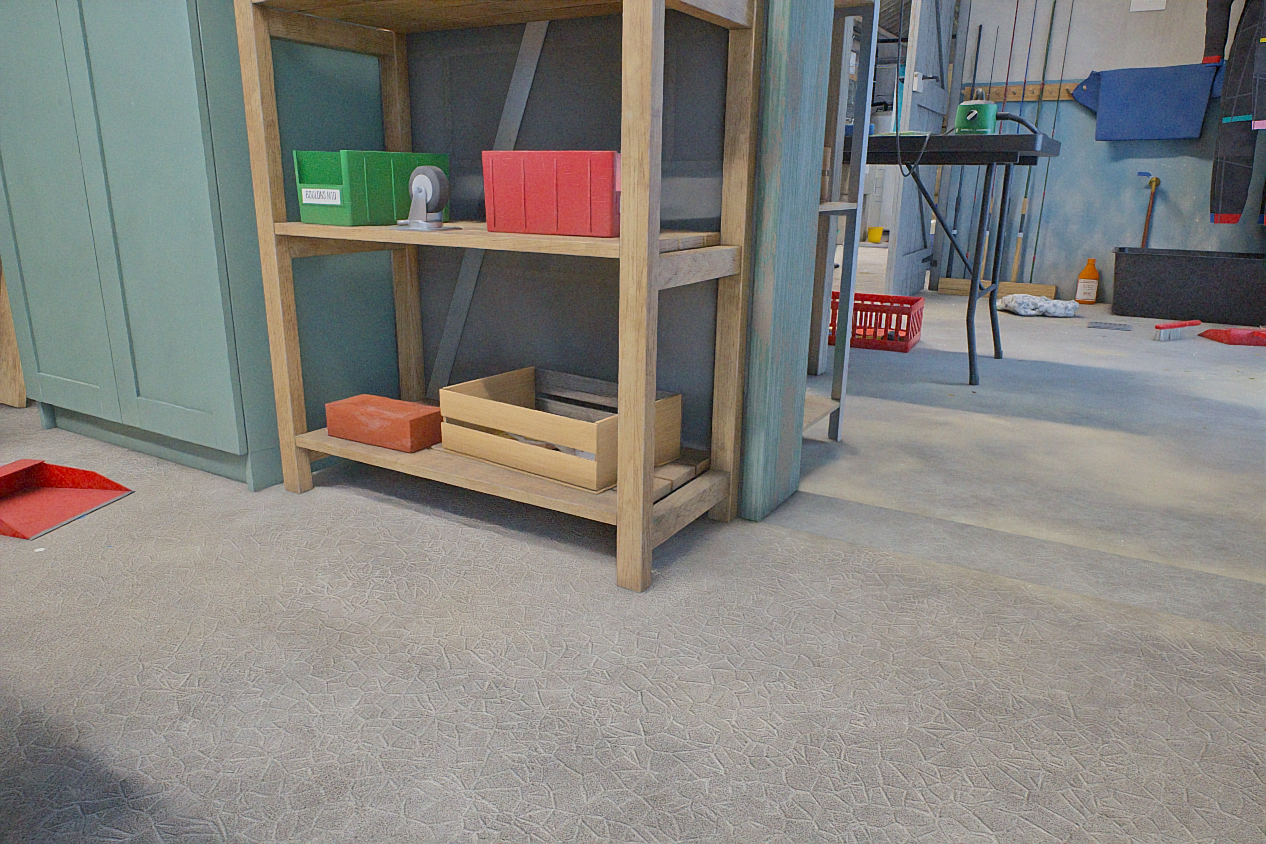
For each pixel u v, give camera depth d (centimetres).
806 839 82.2
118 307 174.7
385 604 125.8
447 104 172.4
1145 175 425.5
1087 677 109.9
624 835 82.3
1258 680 109.8
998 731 98.8
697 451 159.2
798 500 168.9
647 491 126.8
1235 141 382.4
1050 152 261.8
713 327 153.6
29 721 98.0
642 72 110.2
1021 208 462.8
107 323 178.2
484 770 91.0
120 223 168.8
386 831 82.4
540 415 139.8
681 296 155.4
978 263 261.3
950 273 479.7
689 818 84.7
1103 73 422.8
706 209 149.0
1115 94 421.3
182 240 159.8
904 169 398.1
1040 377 278.9
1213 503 170.6
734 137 139.6
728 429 152.7
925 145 250.1
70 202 174.7
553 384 169.9
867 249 784.9
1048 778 91.1
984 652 115.3
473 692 104.7
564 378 167.8
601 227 128.9
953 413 234.0
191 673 107.8
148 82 154.0
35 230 185.8
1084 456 198.7
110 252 171.5
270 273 157.0
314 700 102.7
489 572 136.4
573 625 120.7
